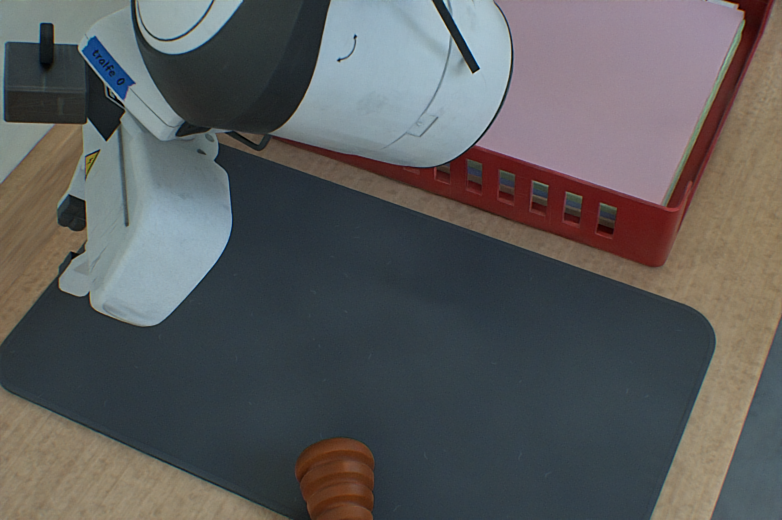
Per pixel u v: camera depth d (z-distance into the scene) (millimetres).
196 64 462
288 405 760
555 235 847
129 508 720
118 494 726
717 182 876
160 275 608
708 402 757
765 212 856
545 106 884
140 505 721
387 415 753
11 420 761
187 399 764
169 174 611
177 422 754
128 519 715
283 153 905
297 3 448
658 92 891
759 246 836
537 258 831
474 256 833
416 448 738
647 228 795
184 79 470
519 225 854
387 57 494
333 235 848
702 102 883
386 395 763
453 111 535
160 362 783
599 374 769
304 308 808
